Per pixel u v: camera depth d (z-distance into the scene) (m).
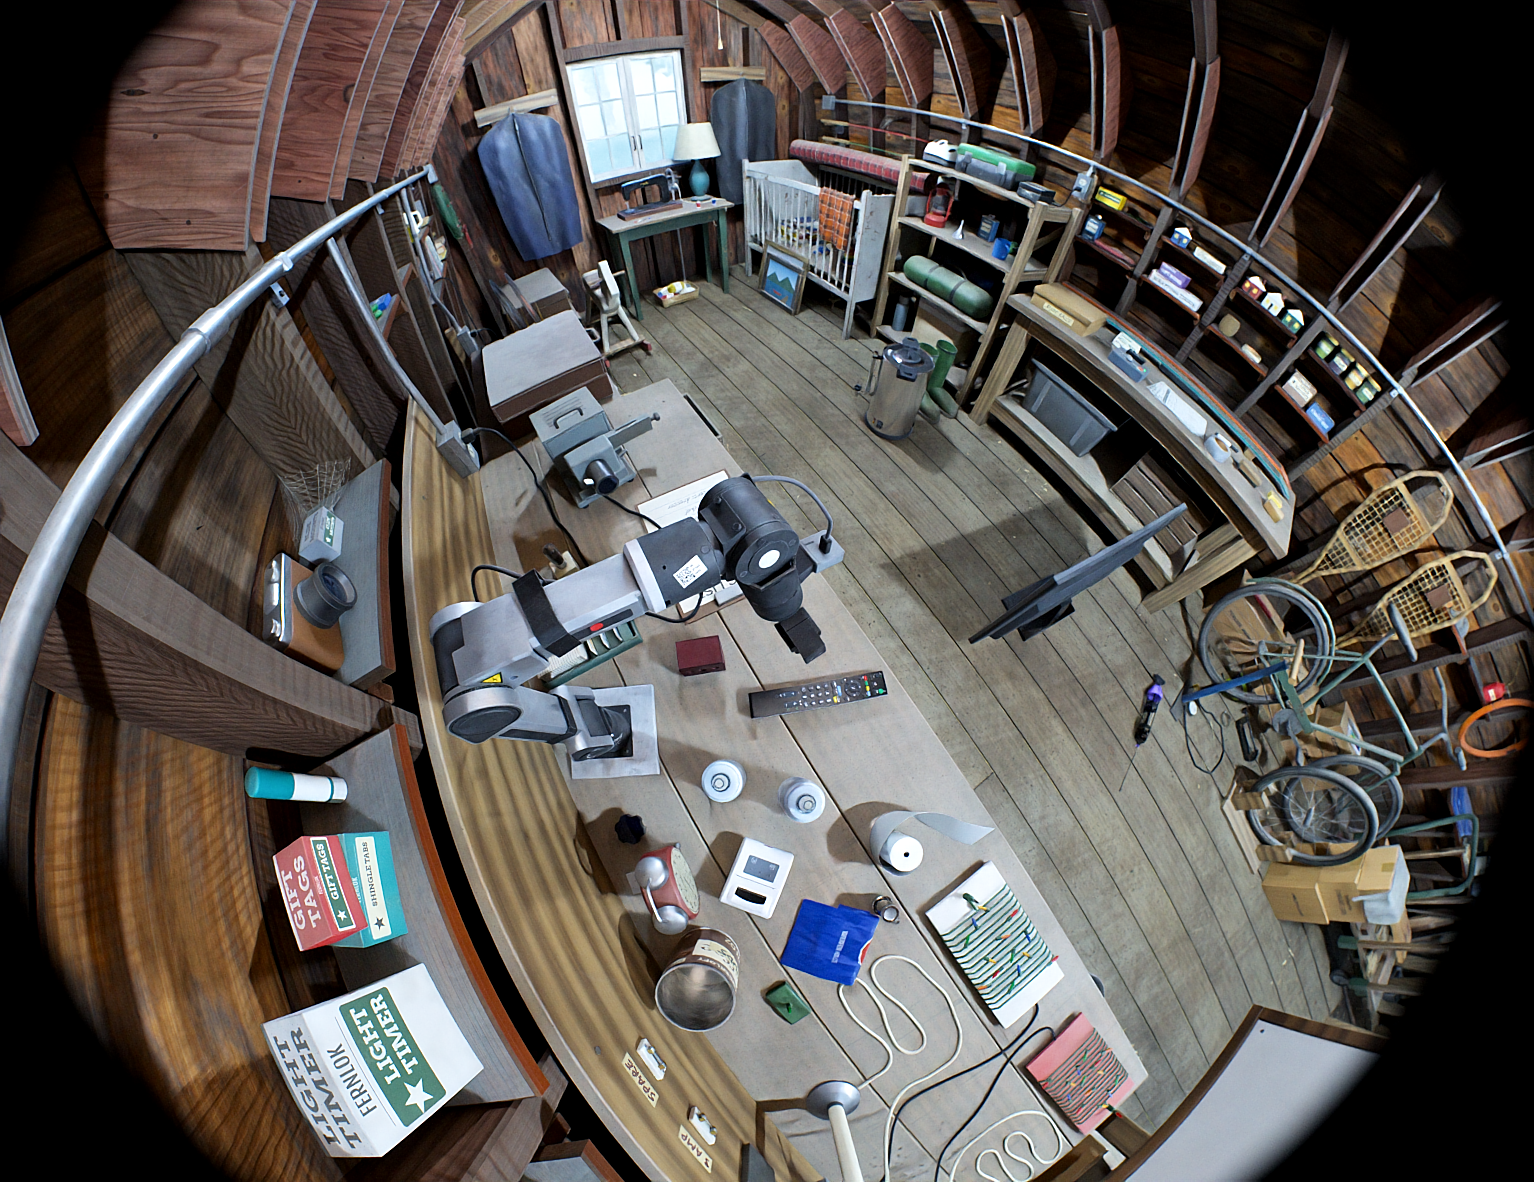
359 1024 0.098
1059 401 1.573
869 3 0.847
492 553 0.803
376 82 0.317
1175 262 1.000
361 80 0.219
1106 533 1.687
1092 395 1.453
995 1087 0.289
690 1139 0.192
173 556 0.166
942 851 0.522
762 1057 0.370
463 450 0.742
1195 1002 0.555
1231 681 0.978
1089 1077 0.245
